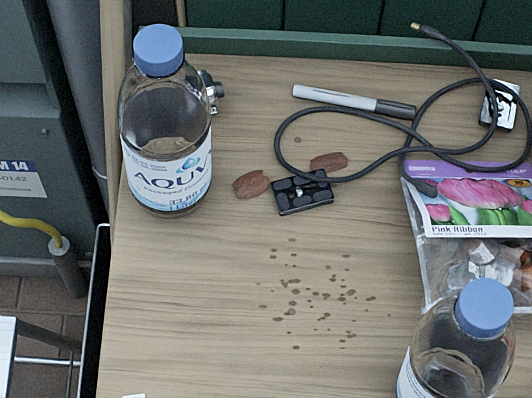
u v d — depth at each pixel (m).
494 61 1.122
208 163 0.985
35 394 1.873
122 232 1.039
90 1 1.209
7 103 1.434
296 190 1.059
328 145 1.088
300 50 1.124
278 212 1.052
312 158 1.081
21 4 1.181
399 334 0.994
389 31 1.356
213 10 1.331
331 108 1.102
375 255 1.032
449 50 1.108
